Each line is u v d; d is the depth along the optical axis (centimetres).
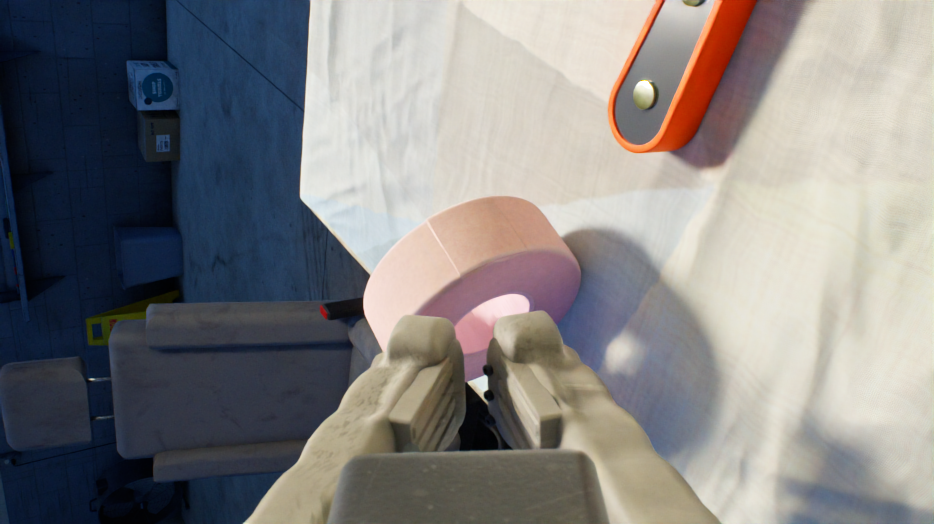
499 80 28.0
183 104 442.7
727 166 19.9
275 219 330.0
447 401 18.5
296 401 201.4
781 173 18.6
